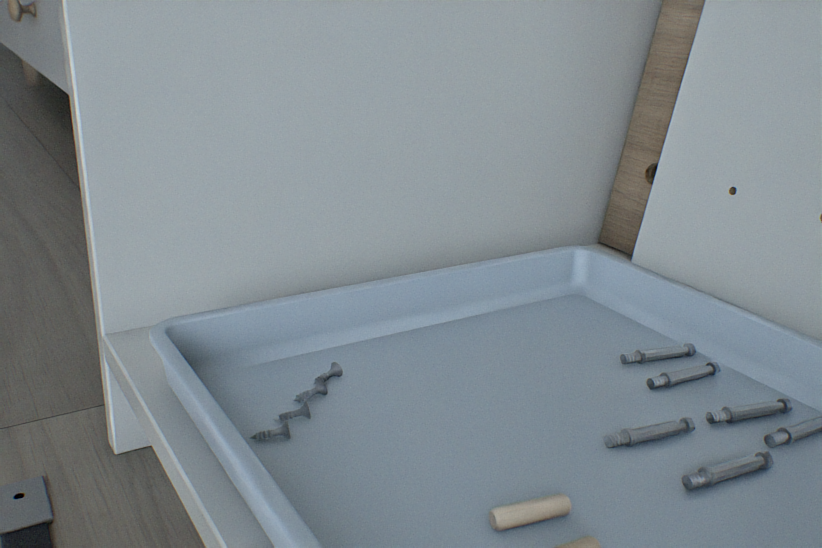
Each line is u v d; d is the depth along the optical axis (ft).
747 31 1.542
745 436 1.115
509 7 1.586
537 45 1.655
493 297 1.511
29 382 1.691
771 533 0.921
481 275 1.484
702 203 1.620
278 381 1.203
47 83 5.678
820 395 1.209
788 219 1.469
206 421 0.946
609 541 0.893
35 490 1.336
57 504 1.319
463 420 1.120
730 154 1.568
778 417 1.169
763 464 1.038
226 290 1.459
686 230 1.651
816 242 1.425
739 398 1.218
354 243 1.575
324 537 0.877
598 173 1.878
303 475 0.982
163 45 1.259
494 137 1.675
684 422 1.110
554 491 0.974
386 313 1.388
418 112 1.553
